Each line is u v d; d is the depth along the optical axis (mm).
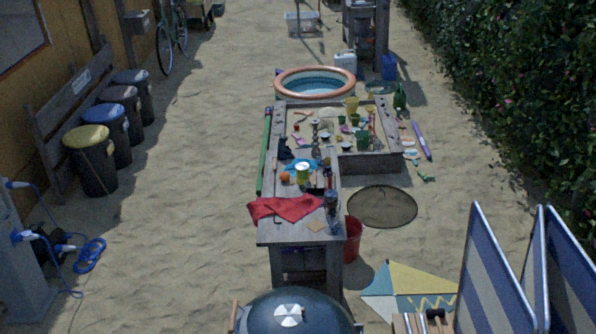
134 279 3697
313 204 2610
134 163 5128
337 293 2610
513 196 4323
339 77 6383
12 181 4247
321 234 2413
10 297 3313
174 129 5737
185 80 6990
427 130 5402
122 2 5967
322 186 2759
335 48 7800
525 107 4140
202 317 3359
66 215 4424
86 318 3404
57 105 4444
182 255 3897
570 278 2211
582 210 3443
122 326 3331
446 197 4359
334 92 5781
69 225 4301
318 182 2795
